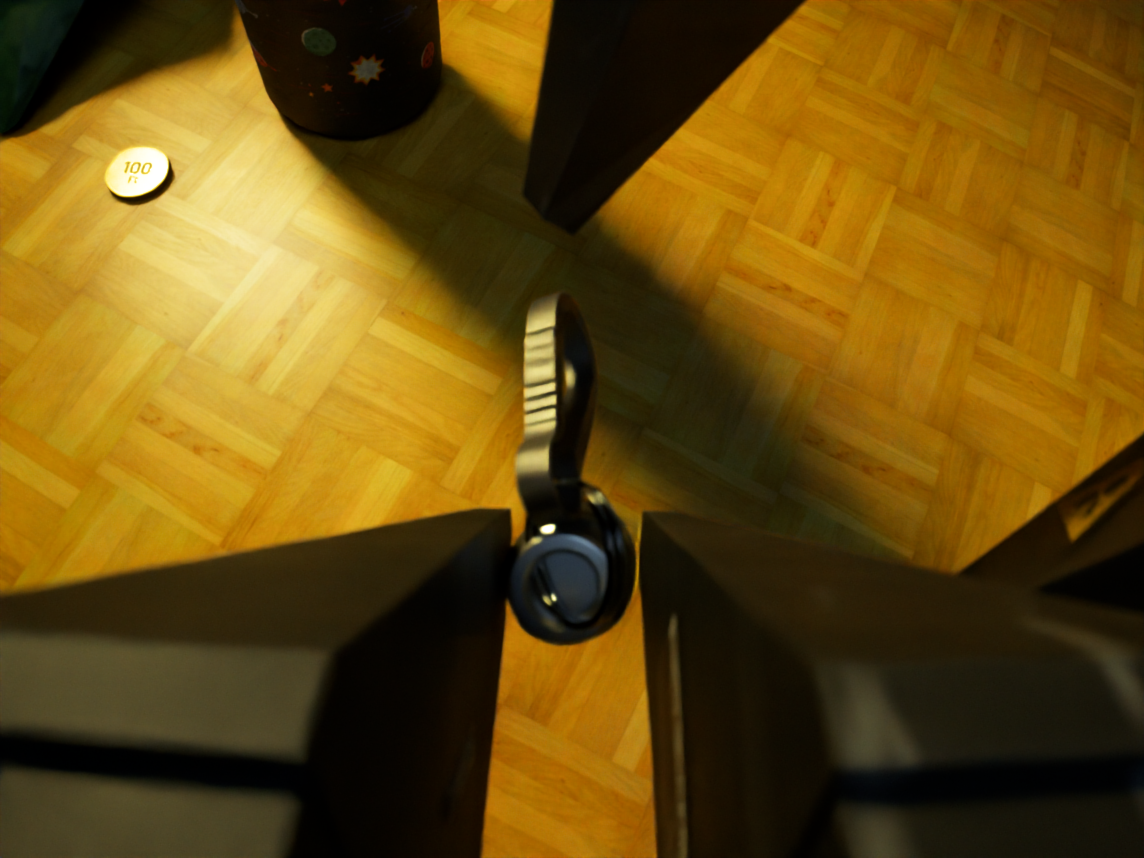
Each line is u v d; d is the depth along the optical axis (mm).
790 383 254
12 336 236
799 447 246
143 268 250
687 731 68
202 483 224
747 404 250
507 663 213
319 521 223
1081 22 348
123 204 259
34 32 256
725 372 254
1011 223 291
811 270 273
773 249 274
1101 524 72
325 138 276
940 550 236
